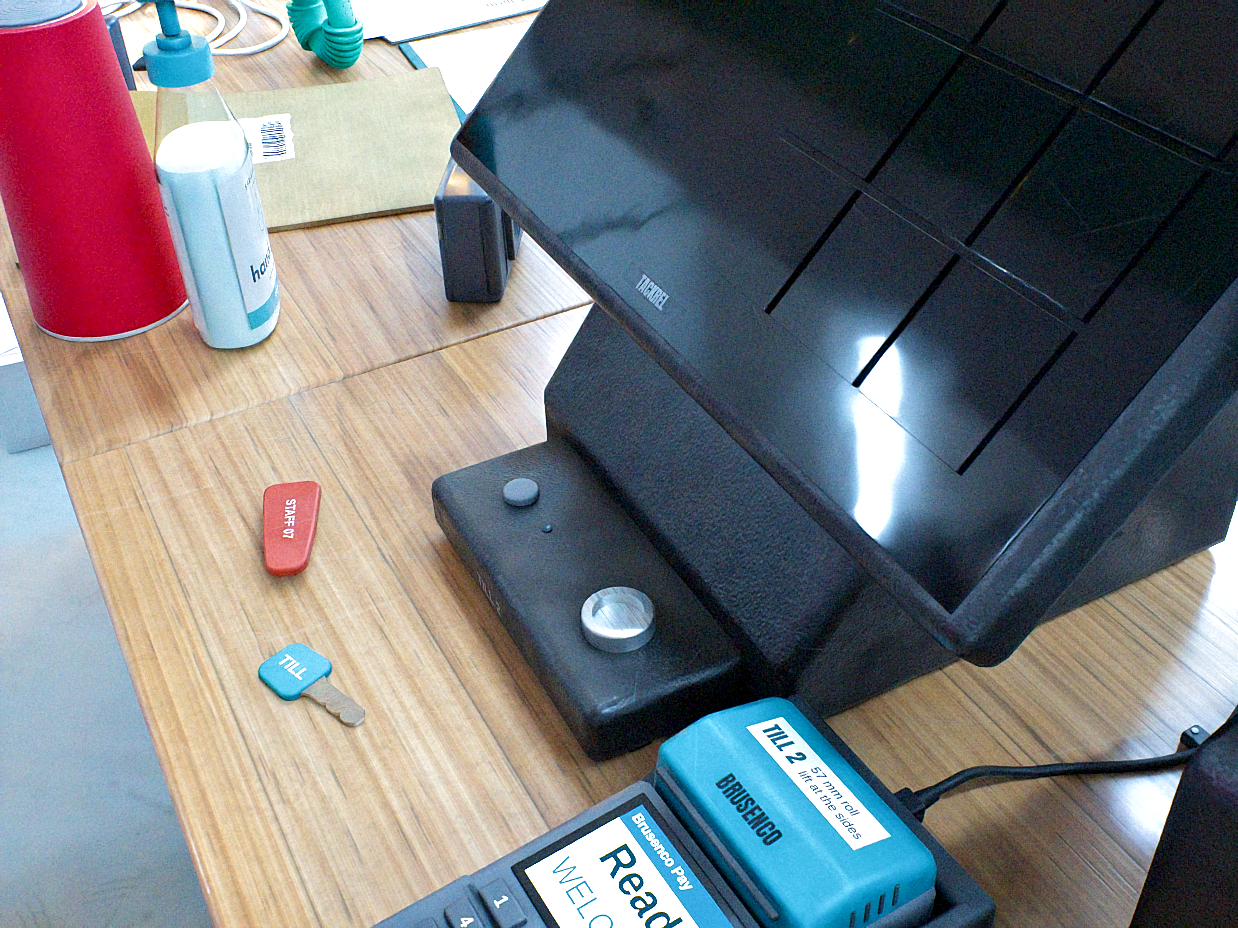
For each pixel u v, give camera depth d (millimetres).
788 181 434
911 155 402
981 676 500
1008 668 503
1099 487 330
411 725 490
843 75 433
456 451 622
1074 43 375
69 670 1824
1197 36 349
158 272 710
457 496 547
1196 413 329
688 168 473
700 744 400
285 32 1066
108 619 1902
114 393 671
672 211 470
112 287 695
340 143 893
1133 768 460
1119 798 454
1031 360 349
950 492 355
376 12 1093
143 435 642
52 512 2099
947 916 380
